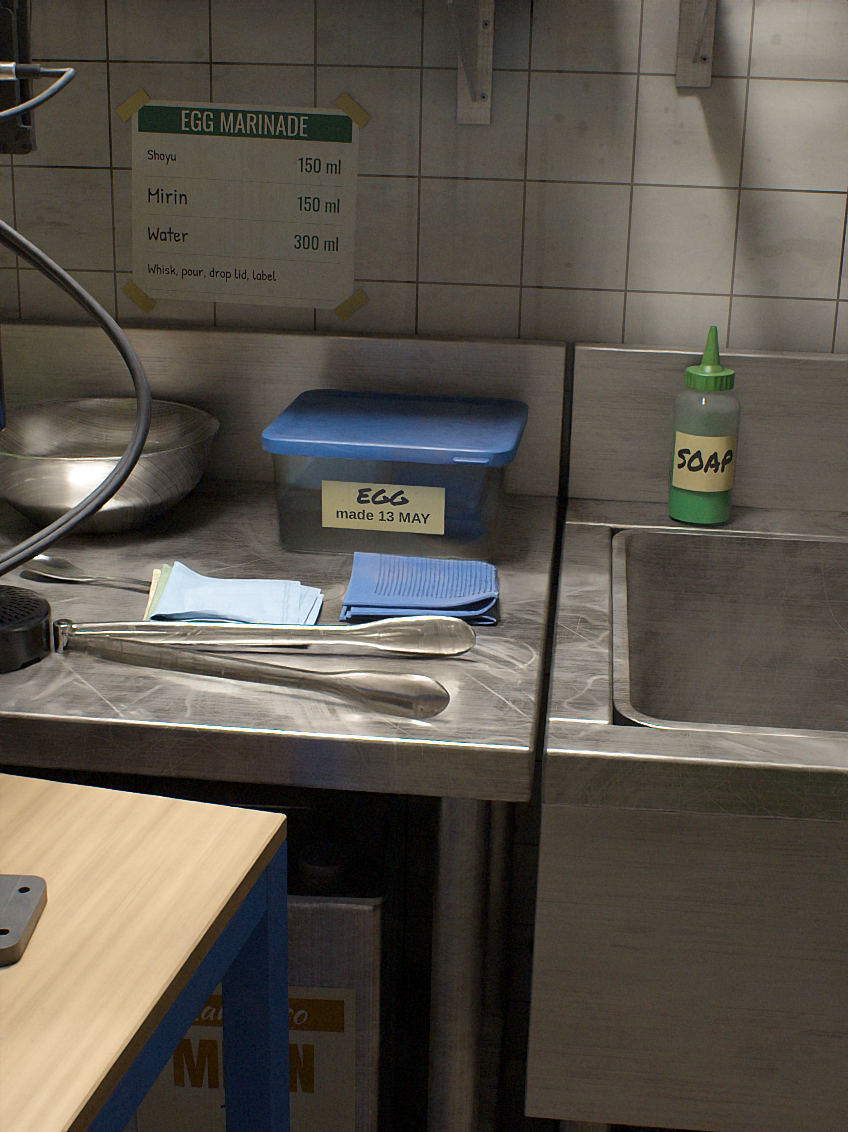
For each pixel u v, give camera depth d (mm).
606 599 1283
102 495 738
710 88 1442
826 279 1486
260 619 1168
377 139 1490
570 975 1073
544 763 1020
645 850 1036
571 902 1054
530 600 1277
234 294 1552
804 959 1049
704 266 1495
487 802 1074
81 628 1154
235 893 834
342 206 1513
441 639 1148
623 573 1347
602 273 1508
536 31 1443
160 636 1153
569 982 1074
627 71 1445
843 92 1430
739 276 1494
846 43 1417
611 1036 1085
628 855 1038
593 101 1457
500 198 1495
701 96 1445
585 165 1477
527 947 1755
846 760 1010
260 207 1521
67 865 849
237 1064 939
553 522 1477
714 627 1483
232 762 1043
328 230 1521
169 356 1549
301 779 1042
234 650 1163
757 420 1507
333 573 1328
